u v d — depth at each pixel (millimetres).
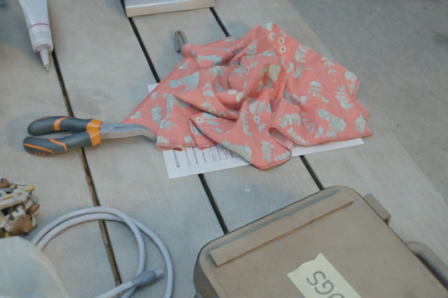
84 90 878
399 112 2148
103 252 694
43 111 850
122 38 959
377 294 583
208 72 843
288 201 739
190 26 978
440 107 2162
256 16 993
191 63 909
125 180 764
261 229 628
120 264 683
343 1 2603
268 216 644
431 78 2265
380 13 2541
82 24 984
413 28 2468
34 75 901
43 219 726
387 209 729
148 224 719
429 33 2445
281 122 792
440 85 2238
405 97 2199
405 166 774
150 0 995
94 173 773
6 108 855
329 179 761
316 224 638
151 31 970
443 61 2328
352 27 2480
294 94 839
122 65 915
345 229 633
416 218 720
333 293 584
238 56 893
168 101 817
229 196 745
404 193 745
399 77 2272
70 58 927
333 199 653
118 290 644
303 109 836
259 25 909
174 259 686
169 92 870
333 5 2585
